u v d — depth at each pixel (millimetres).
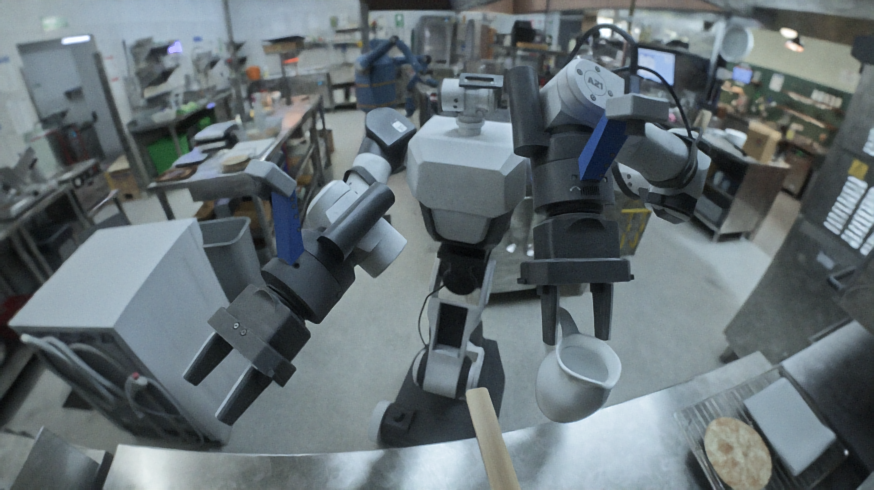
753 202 2389
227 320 296
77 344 740
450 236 796
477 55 4658
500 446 521
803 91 3577
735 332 1487
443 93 614
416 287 2194
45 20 1550
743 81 2394
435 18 5598
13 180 1275
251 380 267
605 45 4603
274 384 1556
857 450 392
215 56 4676
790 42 2553
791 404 474
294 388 1548
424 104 3515
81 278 885
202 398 1146
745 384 577
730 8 1339
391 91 3341
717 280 2229
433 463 507
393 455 517
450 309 966
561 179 298
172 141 3235
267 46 2587
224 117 4423
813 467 385
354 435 1368
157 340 931
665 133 351
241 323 292
